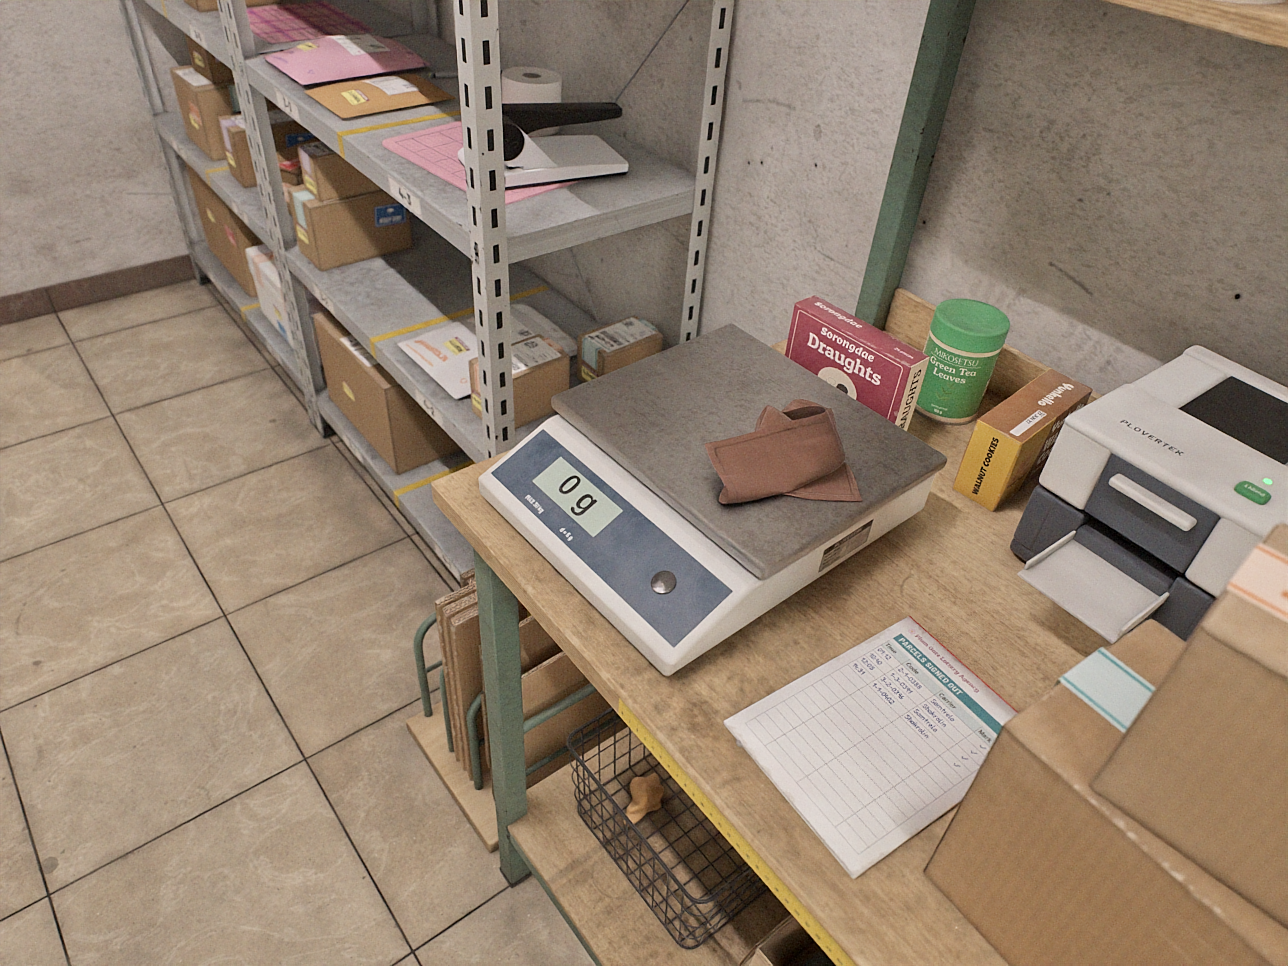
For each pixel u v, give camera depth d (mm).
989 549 888
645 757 1398
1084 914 515
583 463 859
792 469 807
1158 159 883
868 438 876
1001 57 968
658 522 802
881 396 969
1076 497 795
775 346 1149
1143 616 741
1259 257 845
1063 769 495
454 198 1283
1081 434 770
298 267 1886
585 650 762
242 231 2385
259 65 1667
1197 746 426
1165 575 765
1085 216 960
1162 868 457
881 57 1083
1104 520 781
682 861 1279
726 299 1473
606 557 794
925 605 826
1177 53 837
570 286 1846
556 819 1318
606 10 1446
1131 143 897
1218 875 449
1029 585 854
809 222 1270
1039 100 953
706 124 1305
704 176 1359
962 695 747
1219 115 828
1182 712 424
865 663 766
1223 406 873
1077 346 1021
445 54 1787
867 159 1153
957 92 1023
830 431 798
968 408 1030
